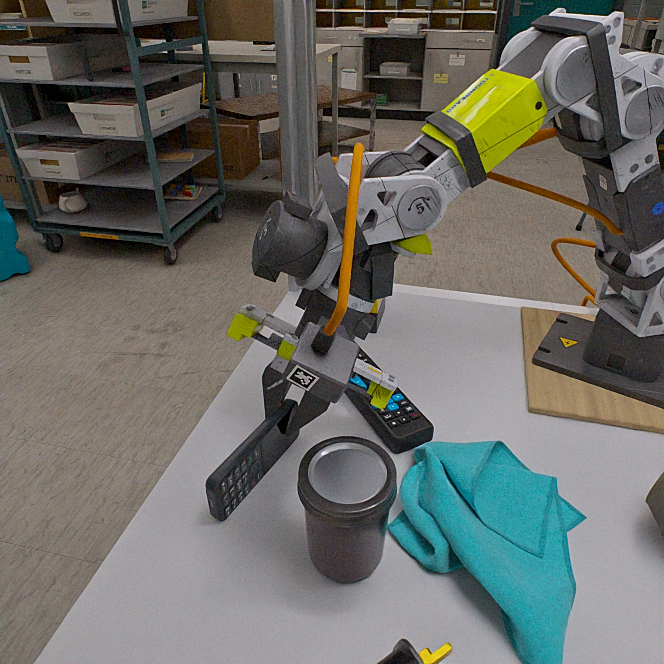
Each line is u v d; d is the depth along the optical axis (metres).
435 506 0.426
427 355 0.662
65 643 0.371
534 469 0.506
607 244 0.561
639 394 0.573
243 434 0.545
